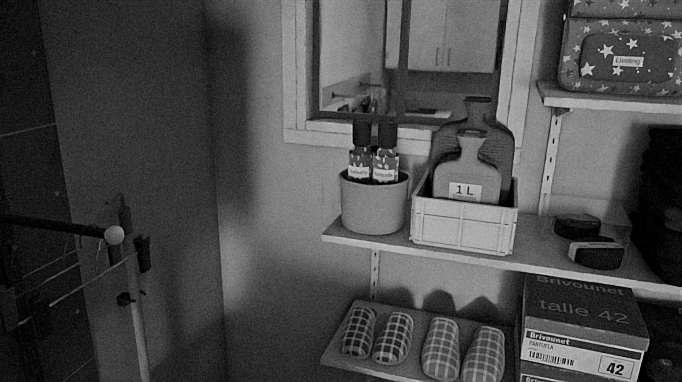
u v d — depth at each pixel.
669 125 1.217
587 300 1.191
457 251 1.147
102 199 1.206
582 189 1.327
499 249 1.121
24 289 1.006
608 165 1.289
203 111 1.572
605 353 1.091
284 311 1.762
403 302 1.600
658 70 0.963
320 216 1.602
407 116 1.488
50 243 1.070
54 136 1.049
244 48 1.513
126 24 1.213
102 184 1.200
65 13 1.042
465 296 1.526
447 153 1.236
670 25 0.956
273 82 1.516
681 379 1.052
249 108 1.568
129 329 1.353
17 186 0.979
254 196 1.659
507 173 1.208
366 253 1.590
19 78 0.956
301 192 1.598
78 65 1.090
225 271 1.792
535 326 1.126
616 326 1.088
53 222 0.891
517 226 1.294
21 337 1.011
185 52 1.449
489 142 1.196
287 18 1.433
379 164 1.196
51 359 1.107
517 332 1.368
